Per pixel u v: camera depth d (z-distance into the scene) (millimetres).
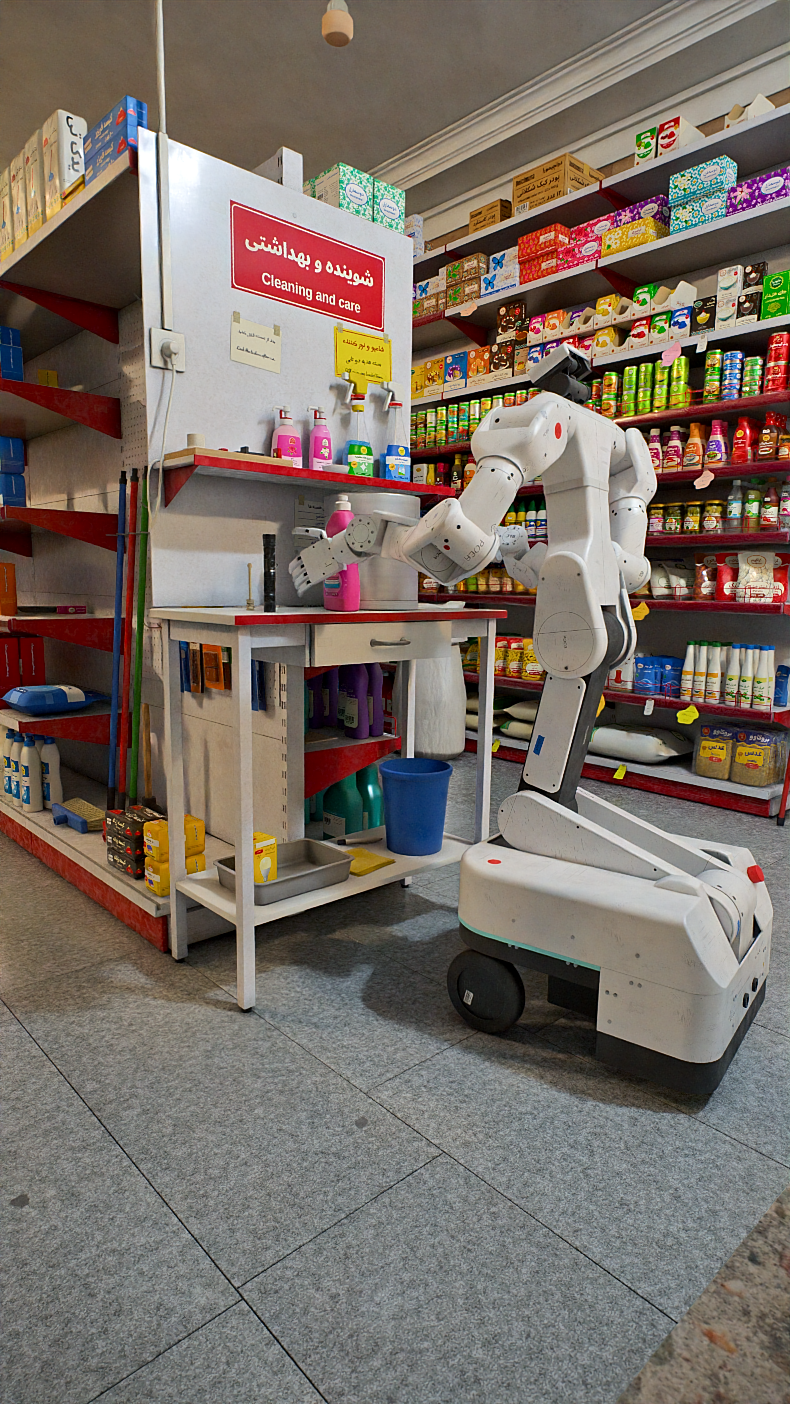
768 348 3264
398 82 3962
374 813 2589
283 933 2238
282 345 2089
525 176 4044
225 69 3883
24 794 2863
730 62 3556
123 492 2772
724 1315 280
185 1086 1555
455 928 2288
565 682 1747
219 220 1931
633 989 1520
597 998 1715
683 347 3505
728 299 3346
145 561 2670
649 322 3629
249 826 1760
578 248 3846
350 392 2192
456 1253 1177
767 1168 1360
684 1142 1421
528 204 4046
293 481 2085
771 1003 1902
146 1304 1087
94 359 2967
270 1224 1225
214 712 2554
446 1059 1657
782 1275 297
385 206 2313
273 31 3609
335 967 2045
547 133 4137
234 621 1651
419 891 2559
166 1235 1202
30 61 3846
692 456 3533
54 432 3317
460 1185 1311
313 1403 959
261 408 2071
